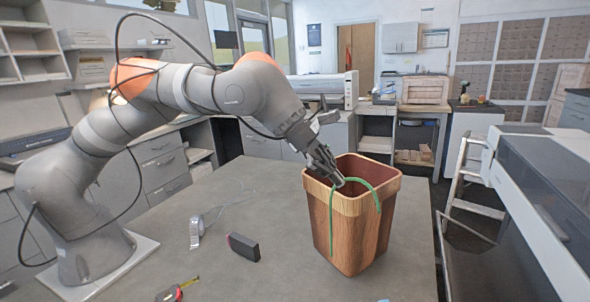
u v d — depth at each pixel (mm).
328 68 5254
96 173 777
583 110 2395
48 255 1336
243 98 470
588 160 789
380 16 4503
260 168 1573
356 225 657
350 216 632
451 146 2366
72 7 1771
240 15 3608
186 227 1034
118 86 590
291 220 1044
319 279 750
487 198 2250
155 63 604
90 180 761
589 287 499
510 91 4128
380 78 4580
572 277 552
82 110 1896
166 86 580
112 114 675
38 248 1294
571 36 3564
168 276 789
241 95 468
